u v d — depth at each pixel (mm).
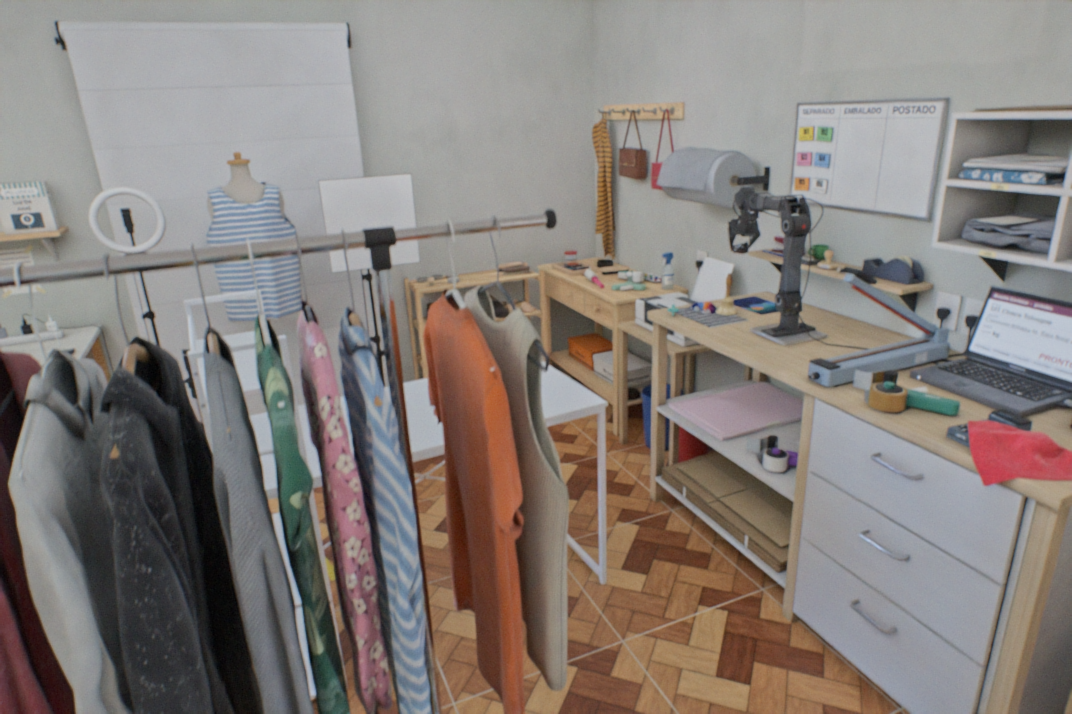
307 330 984
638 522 2915
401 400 1102
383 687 1014
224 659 1255
